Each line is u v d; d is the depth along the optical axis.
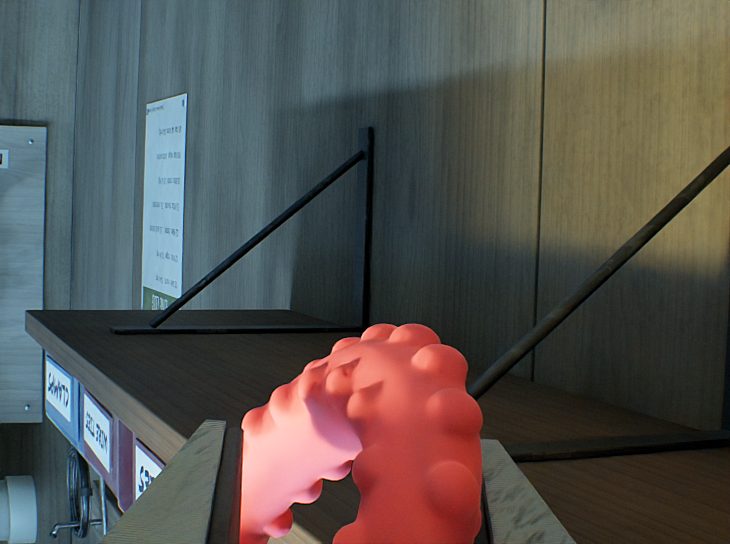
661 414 0.657
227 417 0.620
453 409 0.117
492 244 0.836
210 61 1.502
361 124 1.051
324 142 1.134
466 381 0.771
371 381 0.127
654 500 0.467
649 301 0.668
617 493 0.478
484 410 0.666
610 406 0.689
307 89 1.177
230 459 0.130
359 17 1.056
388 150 0.998
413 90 0.954
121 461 0.757
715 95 0.613
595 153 0.718
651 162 0.666
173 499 0.121
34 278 2.426
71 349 0.869
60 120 2.439
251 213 1.339
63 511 2.499
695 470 0.522
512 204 0.811
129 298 1.936
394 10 0.988
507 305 0.817
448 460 0.115
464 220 0.875
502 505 0.125
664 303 0.656
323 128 1.136
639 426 0.627
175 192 1.648
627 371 0.688
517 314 0.804
